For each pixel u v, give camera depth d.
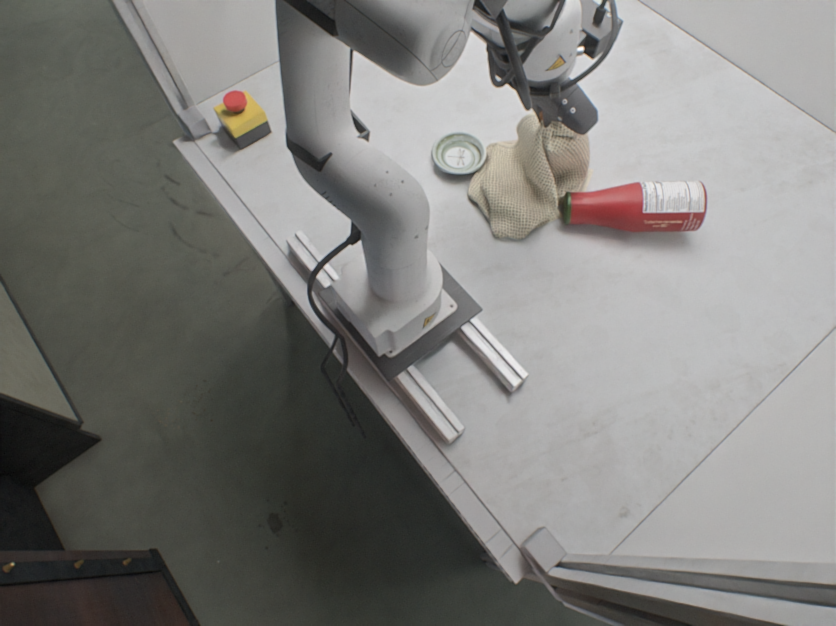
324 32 0.438
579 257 0.864
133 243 1.846
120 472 1.519
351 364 0.793
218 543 1.438
